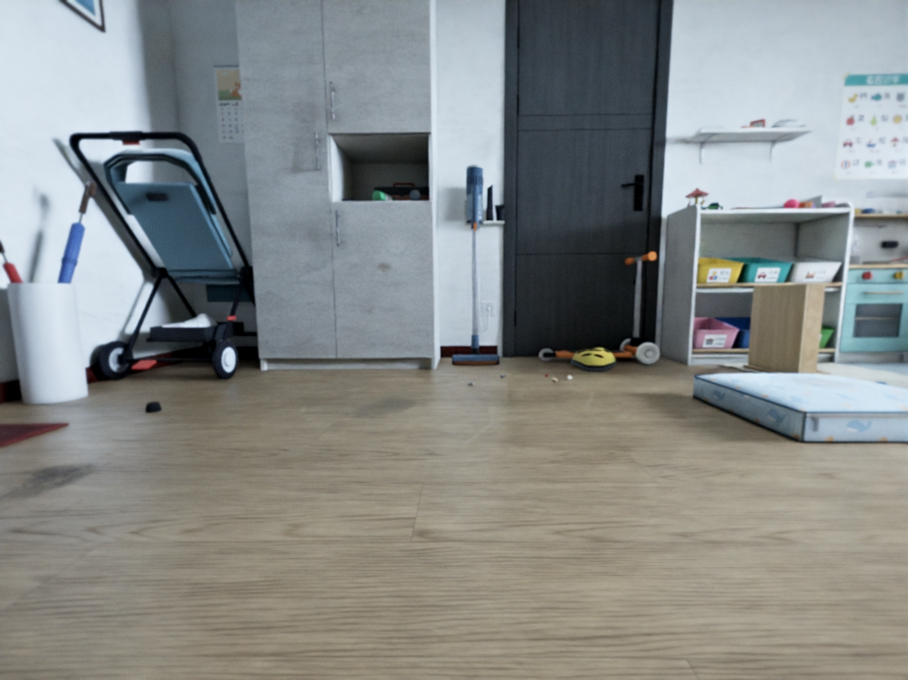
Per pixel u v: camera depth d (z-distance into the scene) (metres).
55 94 1.668
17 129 1.525
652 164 2.376
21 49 1.542
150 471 0.870
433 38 2.079
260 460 0.925
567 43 2.312
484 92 2.348
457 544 0.603
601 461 0.906
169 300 2.301
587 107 2.351
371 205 1.992
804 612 0.471
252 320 2.522
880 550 0.586
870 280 2.157
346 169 2.246
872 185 2.383
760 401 1.143
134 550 0.596
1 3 1.478
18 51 1.532
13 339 1.505
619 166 2.387
